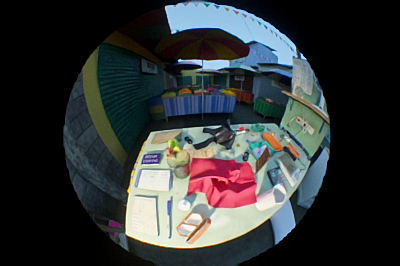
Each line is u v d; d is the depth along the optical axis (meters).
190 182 0.278
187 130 0.573
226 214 0.178
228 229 0.131
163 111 2.431
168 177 0.293
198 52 1.769
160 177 0.290
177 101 2.124
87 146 0.336
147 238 0.084
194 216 0.177
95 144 0.475
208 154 0.399
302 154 0.288
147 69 1.835
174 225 0.150
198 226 0.144
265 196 0.156
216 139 0.453
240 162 0.350
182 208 0.191
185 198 0.234
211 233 0.128
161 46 0.913
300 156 0.283
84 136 0.296
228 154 0.395
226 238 0.104
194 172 0.319
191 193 0.246
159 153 0.386
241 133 0.531
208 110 2.423
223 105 2.376
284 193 0.113
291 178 0.186
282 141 0.446
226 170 0.291
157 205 0.201
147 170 0.309
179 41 1.064
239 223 0.141
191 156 0.390
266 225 0.332
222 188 0.252
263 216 0.131
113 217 0.303
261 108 2.682
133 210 0.155
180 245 0.088
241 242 0.266
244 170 0.307
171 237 0.111
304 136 0.286
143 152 0.404
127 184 0.851
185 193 0.250
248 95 4.217
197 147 0.433
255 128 0.528
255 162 0.338
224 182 0.269
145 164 0.327
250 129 0.583
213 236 0.118
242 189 0.231
